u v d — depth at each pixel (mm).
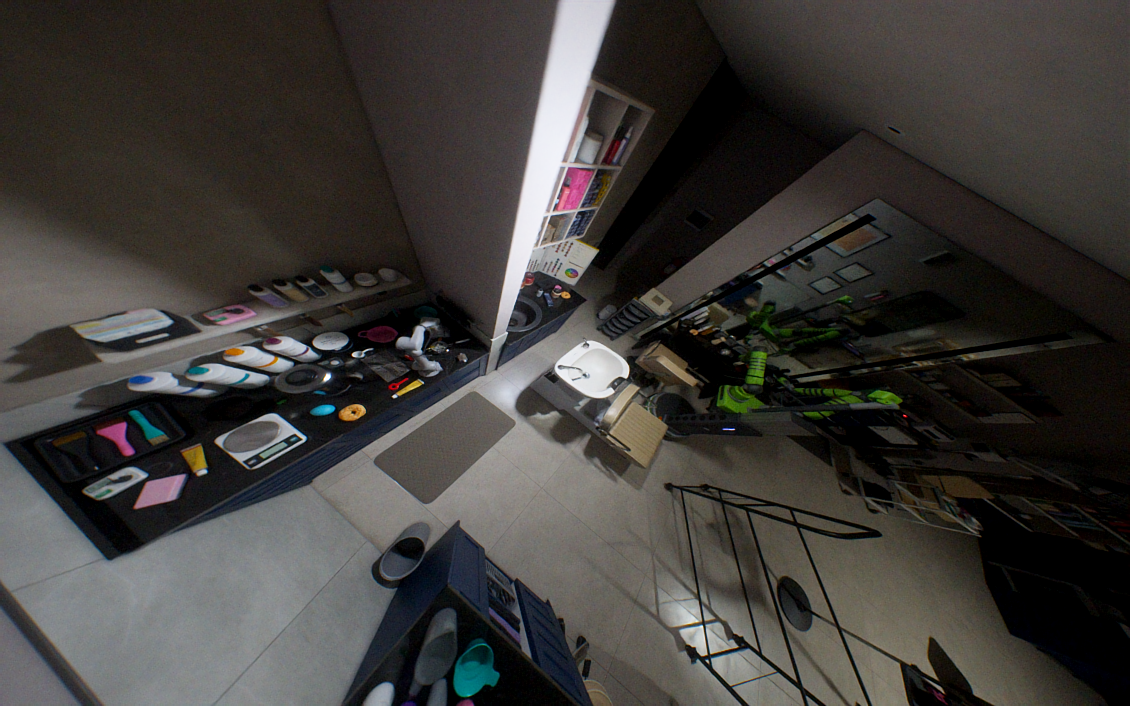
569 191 1056
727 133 2270
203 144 470
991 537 3291
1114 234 742
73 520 637
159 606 617
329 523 1245
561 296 1946
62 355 597
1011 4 337
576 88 355
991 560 3189
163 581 658
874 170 1191
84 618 528
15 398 609
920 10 422
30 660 457
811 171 1310
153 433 776
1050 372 2139
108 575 601
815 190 1350
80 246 478
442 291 1190
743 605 1821
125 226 493
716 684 1507
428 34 362
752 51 1024
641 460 1736
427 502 1519
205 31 382
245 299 763
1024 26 354
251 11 392
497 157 445
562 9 264
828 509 2689
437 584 952
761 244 1669
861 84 768
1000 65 433
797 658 1745
